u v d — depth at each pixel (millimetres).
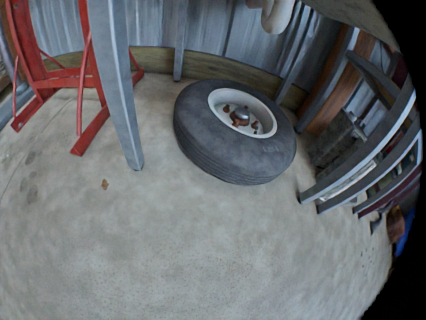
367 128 364
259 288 187
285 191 335
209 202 319
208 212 304
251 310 153
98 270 210
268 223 284
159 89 587
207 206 313
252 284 197
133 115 226
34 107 507
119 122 218
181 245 260
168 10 430
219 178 334
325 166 358
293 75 415
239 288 195
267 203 316
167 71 661
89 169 350
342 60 171
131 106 210
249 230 277
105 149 390
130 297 184
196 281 213
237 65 541
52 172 332
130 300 179
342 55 162
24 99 537
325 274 149
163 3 411
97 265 217
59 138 406
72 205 288
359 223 205
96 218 279
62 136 411
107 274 209
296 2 202
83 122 453
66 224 258
